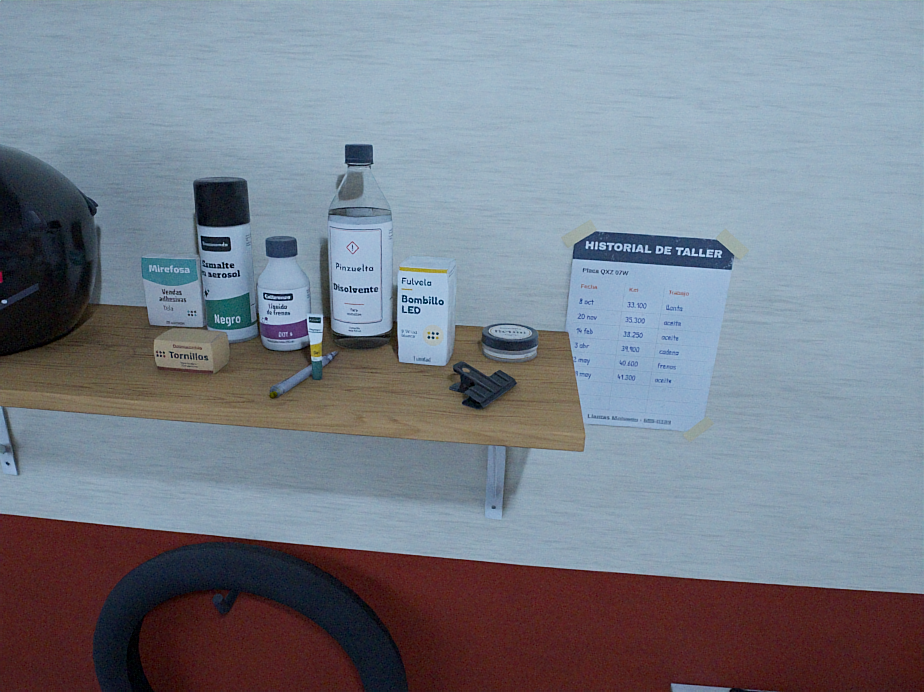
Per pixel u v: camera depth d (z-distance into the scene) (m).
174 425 1.043
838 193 0.830
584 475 1.002
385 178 0.881
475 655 1.141
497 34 0.807
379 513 1.061
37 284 0.741
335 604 1.042
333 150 0.874
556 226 0.880
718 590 1.048
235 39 0.838
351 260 0.787
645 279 0.888
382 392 0.712
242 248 0.810
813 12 0.764
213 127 0.879
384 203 0.892
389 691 1.081
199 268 0.870
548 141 0.845
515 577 1.076
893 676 1.076
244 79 0.854
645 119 0.824
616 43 0.798
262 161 0.888
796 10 0.766
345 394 0.704
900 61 0.772
